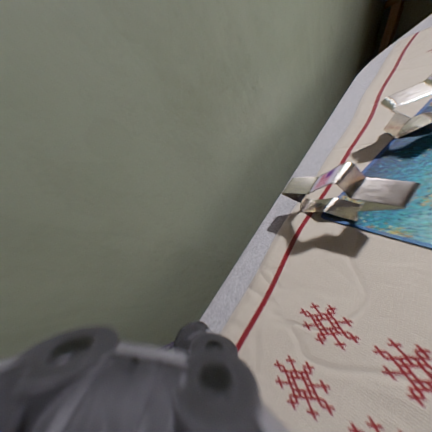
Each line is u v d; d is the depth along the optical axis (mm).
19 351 114
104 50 94
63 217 106
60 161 96
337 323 104
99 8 87
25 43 74
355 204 138
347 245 127
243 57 168
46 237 103
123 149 118
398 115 148
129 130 116
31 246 100
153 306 200
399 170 139
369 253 117
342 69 405
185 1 114
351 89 254
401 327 89
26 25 73
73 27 83
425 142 141
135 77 108
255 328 127
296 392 96
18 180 87
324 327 106
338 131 212
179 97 134
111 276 145
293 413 91
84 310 138
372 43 532
